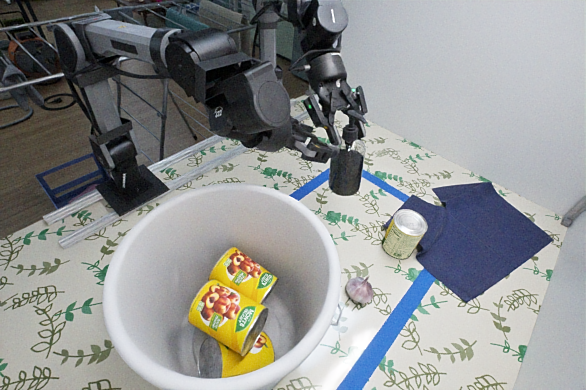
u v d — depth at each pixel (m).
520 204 0.915
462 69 0.885
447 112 0.972
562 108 0.773
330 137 0.592
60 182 1.949
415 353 0.598
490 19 0.787
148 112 2.577
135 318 0.397
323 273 0.430
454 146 1.009
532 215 0.886
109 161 0.696
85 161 2.101
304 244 0.494
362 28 1.032
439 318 0.651
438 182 0.961
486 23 0.796
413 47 0.949
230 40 0.382
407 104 1.052
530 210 0.900
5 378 0.525
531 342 0.617
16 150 2.133
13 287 0.637
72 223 0.759
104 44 0.455
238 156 0.985
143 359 0.315
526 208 0.905
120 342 0.324
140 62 3.233
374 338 0.613
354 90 0.632
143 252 0.441
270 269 0.614
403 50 0.974
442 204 0.893
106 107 0.631
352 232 0.798
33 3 4.325
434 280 0.714
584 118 0.753
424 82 0.977
